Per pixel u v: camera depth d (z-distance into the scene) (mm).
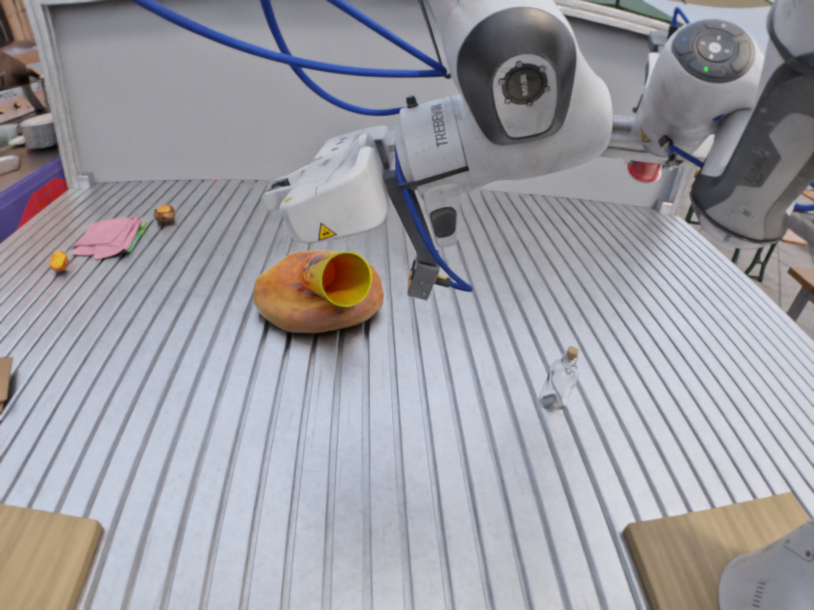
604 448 553
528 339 728
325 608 382
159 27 932
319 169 388
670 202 1302
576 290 867
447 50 300
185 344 653
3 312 655
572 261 966
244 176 1198
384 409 583
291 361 640
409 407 590
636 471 524
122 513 417
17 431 475
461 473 512
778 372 704
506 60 268
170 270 806
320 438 536
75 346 613
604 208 1264
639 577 408
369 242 954
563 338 738
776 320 854
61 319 659
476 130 345
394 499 477
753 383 676
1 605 304
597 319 792
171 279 782
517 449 546
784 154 240
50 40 876
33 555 343
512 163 362
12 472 424
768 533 426
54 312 672
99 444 482
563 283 897
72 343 619
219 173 1186
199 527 422
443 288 830
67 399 529
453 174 366
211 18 938
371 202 342
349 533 439
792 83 196
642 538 430
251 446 515
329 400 587
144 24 920
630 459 539
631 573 413
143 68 987
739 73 294
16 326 630
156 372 593
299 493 472
